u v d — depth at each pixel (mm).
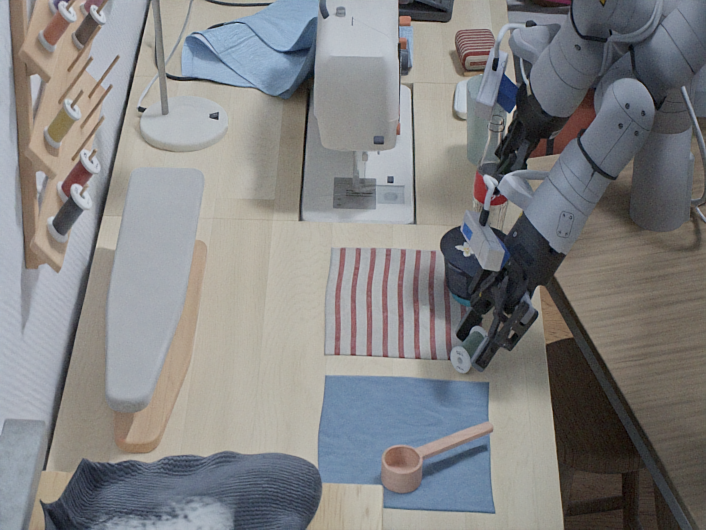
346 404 2433
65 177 2372
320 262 2699
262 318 2597
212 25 3296
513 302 2427
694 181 3091
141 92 3126
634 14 2344
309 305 2616
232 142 2981
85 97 2532
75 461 2371
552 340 3925
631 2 2339
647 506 3489
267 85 3112
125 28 3157
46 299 2426
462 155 2917
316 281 2662
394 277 2658
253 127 3016
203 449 2377
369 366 2497
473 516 2247
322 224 2779
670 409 2612
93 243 2835
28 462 2088
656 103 2367
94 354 2550
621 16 2345
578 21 2376
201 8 3363
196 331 2580
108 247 2758
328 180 2876
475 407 2412
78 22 2460
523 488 2282
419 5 3295
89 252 2796
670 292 2840
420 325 2563
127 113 3072
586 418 2909
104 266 2718
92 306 2640
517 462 2322
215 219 2804
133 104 3095
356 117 2741
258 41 3211
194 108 3023
